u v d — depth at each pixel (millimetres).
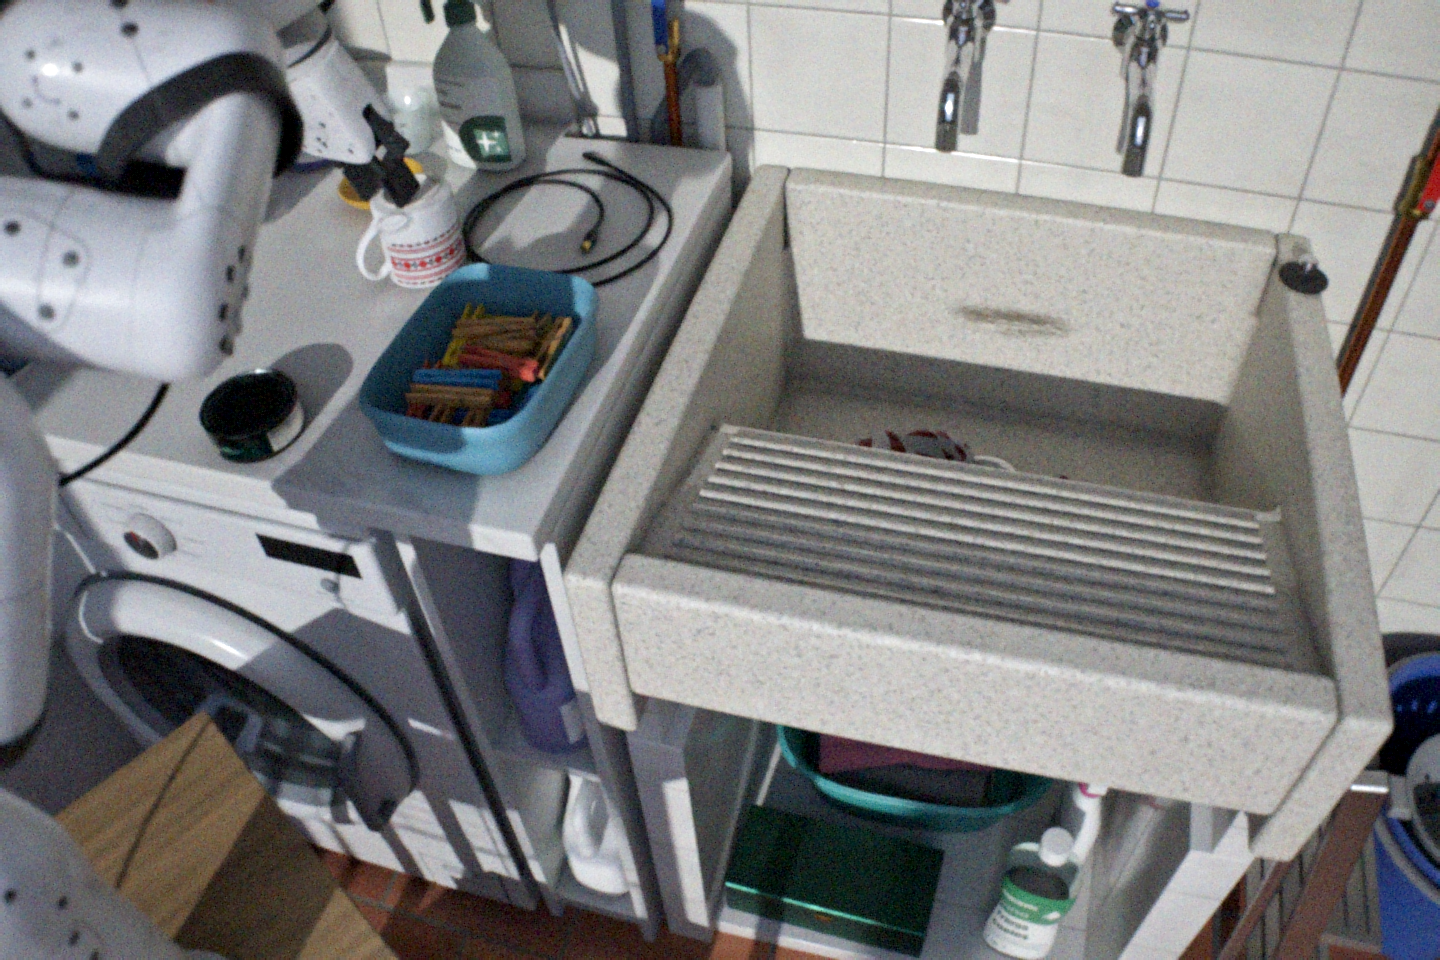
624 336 983
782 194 1228
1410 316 1149
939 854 1428
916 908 1377
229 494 906
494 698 1162
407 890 1548
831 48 1138
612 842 1387
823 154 1232
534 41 1227
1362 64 982
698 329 1048
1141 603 842
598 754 1109
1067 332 1254
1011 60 1090
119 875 762
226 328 496
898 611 808
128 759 1560
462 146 1187
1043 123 1129
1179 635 815
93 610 1118
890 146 1201
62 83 483
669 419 964
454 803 1291
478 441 823
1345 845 830
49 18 477
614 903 1455
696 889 1348
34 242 449
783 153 1246
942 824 1500
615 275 1042
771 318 1274
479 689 1120
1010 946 1369
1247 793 806
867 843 1446
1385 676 739
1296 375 976
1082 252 1176
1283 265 1074
